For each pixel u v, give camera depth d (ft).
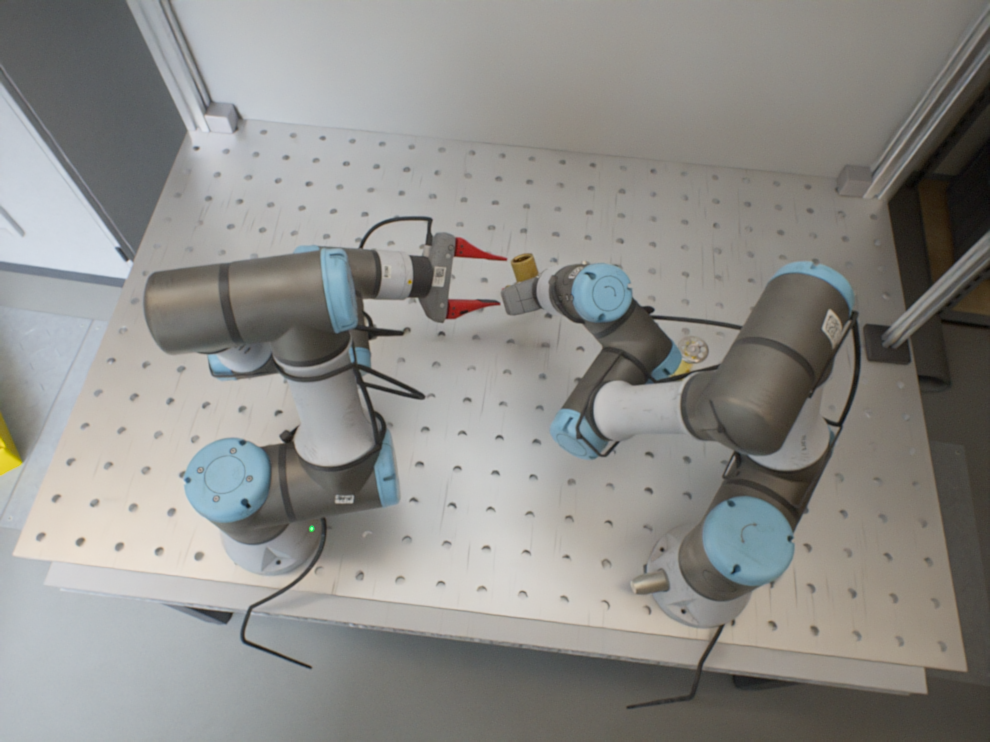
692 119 3.725
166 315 1.949
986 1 2.983
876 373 3.430
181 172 3.903
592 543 3.038
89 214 5.169
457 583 2.953
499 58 3.525
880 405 3.354
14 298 6.227
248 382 3.345
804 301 1.967
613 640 2.874
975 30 3.064
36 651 4.956
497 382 3.370
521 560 3.000
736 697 4.911
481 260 3.681
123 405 3.280
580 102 3.710
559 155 4.011
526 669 4.965
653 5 3.183
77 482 3.114
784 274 2.064
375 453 2.479
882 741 4.807
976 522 5.496
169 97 5.868
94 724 4.761
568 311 2.625
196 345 2.018
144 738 4.730
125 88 5.269
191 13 3.496
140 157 5.584
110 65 5.059
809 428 2.341
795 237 3.786
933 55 3.245
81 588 2.925
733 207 3.868
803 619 2.915
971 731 4.844
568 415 2.464
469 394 3.339
